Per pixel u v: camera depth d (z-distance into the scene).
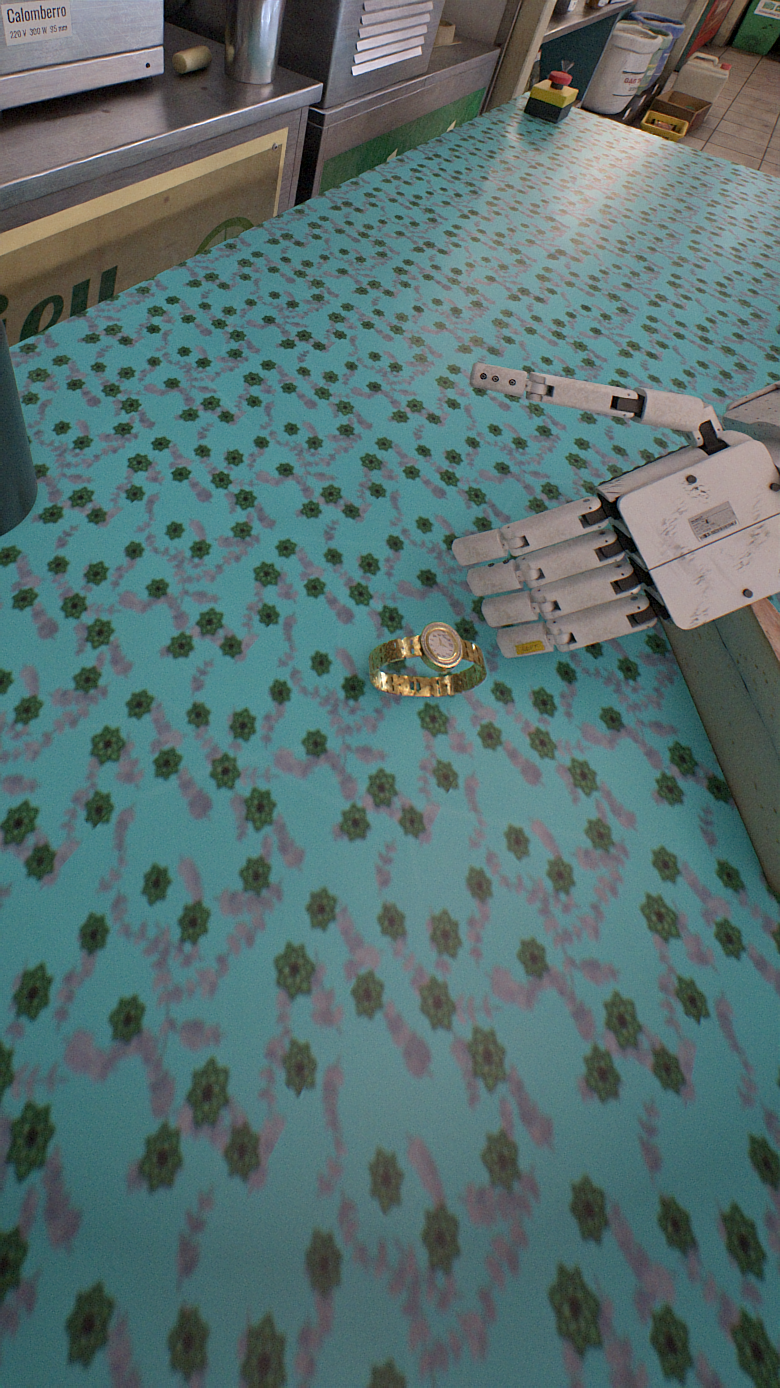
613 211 0.912
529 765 0.339
